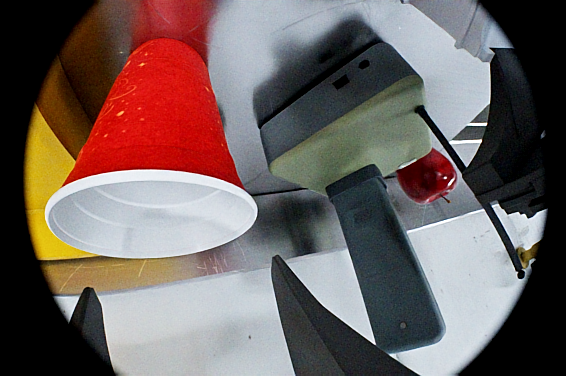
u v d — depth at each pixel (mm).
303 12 131
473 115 283
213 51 139
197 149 79
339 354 58
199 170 70
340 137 168
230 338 240
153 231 118
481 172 93
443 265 341
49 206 57
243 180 282
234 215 116
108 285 224
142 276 238
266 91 177
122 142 68
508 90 99
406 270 168
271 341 247
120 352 206
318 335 65
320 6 130
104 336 67
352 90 157
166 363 213
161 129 75
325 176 222
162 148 70
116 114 79
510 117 95
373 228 199
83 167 62
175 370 211
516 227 421
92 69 124
